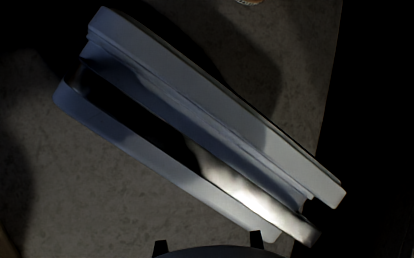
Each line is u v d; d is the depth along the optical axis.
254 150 0.216
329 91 0.661
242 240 0.346
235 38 0.315
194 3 0.300
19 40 0.266
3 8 0.258
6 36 0.262
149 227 0.318
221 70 0.316
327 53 0.344
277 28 0.325
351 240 0.560
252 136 0.192
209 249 0.122
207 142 0.212
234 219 0.229
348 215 0.575
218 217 0.335
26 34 0.267
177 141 0.175
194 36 0.305
